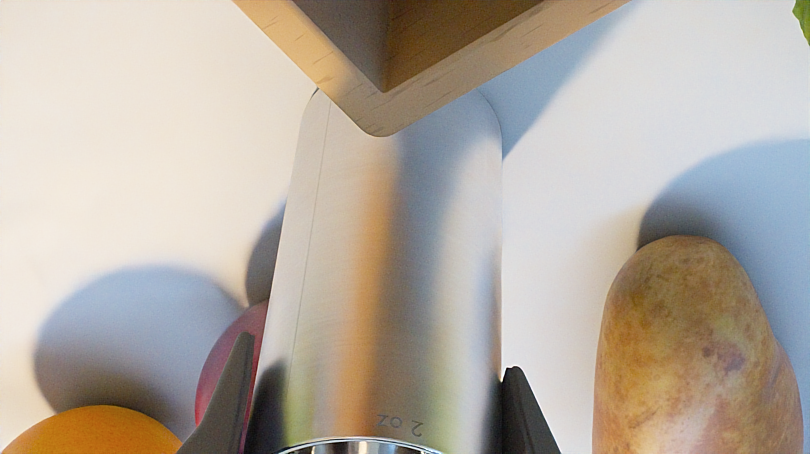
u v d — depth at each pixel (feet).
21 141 1.005
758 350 0.966
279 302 0.804
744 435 0.980
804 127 0.953
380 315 0.751
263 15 0.667
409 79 0.696
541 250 1.061
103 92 0.965
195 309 1.137
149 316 1.148
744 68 0.917
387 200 0.821
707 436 0.969
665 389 0.962
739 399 0.964
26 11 0.915
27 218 1.066
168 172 1.020
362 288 0.767
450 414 0.718
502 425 0.784
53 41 0.933
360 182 0.836
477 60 0.680
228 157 1.005
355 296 0.763
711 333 0.953
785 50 0.904
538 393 1.197
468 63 0.682
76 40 0.931
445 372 0.736
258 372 0.786
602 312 1.111
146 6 0.906
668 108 0.947
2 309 1.152
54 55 0.942
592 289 1.091
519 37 0.668
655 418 0.971
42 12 0.915
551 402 1.205
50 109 0.980
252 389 0.992
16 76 0.958
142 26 0.919
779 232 1.031
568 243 1.053
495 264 0.848
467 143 0.890
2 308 1.151
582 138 0.972
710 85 0.929
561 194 1.014
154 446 1.158
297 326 0.766
